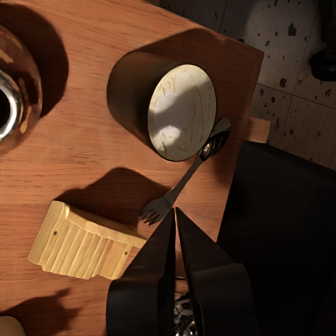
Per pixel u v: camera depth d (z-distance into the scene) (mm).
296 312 763
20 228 351
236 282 115
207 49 414
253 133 648
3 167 322
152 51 373
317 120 1892
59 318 414
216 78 436
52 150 344
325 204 708
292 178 752
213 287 114
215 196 506
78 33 323
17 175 332
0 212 334
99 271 417
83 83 341
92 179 380
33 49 305
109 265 409
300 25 1571
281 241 781
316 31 1649
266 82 1562
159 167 429
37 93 259
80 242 389
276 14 1464
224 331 109
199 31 399
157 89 272
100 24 332
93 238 397
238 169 845
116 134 380
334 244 700
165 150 296
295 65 1640
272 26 1473
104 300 446
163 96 278
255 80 477
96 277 427
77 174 368
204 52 413
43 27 304
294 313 766
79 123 351
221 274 117
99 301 442
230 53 436
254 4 1378
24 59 248
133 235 334
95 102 354
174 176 448
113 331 114
